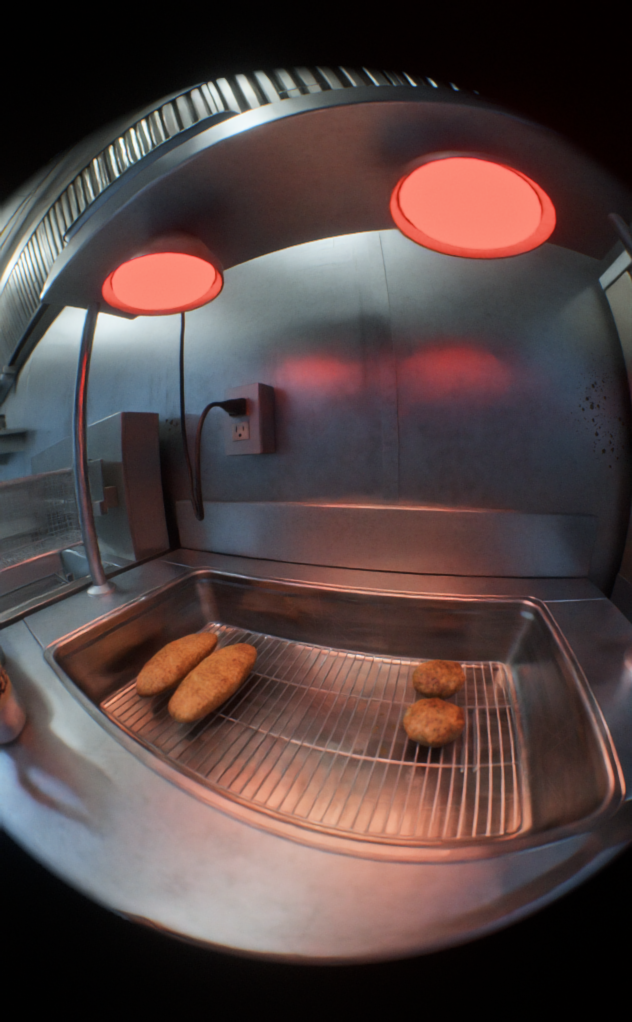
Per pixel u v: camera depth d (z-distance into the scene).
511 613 0.314
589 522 0.320
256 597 0.432
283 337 0.444
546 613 0.267
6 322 0.634
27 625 0.224
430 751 0.197
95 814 0.055
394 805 0.155
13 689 0.099
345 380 0.429
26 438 0.998
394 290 0.367
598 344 0.265
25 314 0.637
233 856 0.063
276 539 0.497
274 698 0.304
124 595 0.354
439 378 0.383
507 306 0.313
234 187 0.132
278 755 0.220
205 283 0.234
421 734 0.200
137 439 0.479
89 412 0.677
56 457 0.574
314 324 0.422
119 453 0.450
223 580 0.453
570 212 0.078
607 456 0.307
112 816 0.061
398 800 0.160
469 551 0.397
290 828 0.086
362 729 0.254
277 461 0.495
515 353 0.332
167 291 0.219
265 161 0.101
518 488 0.377
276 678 0.320
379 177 0.128
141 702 0.262
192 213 0.157
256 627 0.438
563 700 0.161
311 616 0.405
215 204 0.152
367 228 0.220
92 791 0.072
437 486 0.419
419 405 0.402
